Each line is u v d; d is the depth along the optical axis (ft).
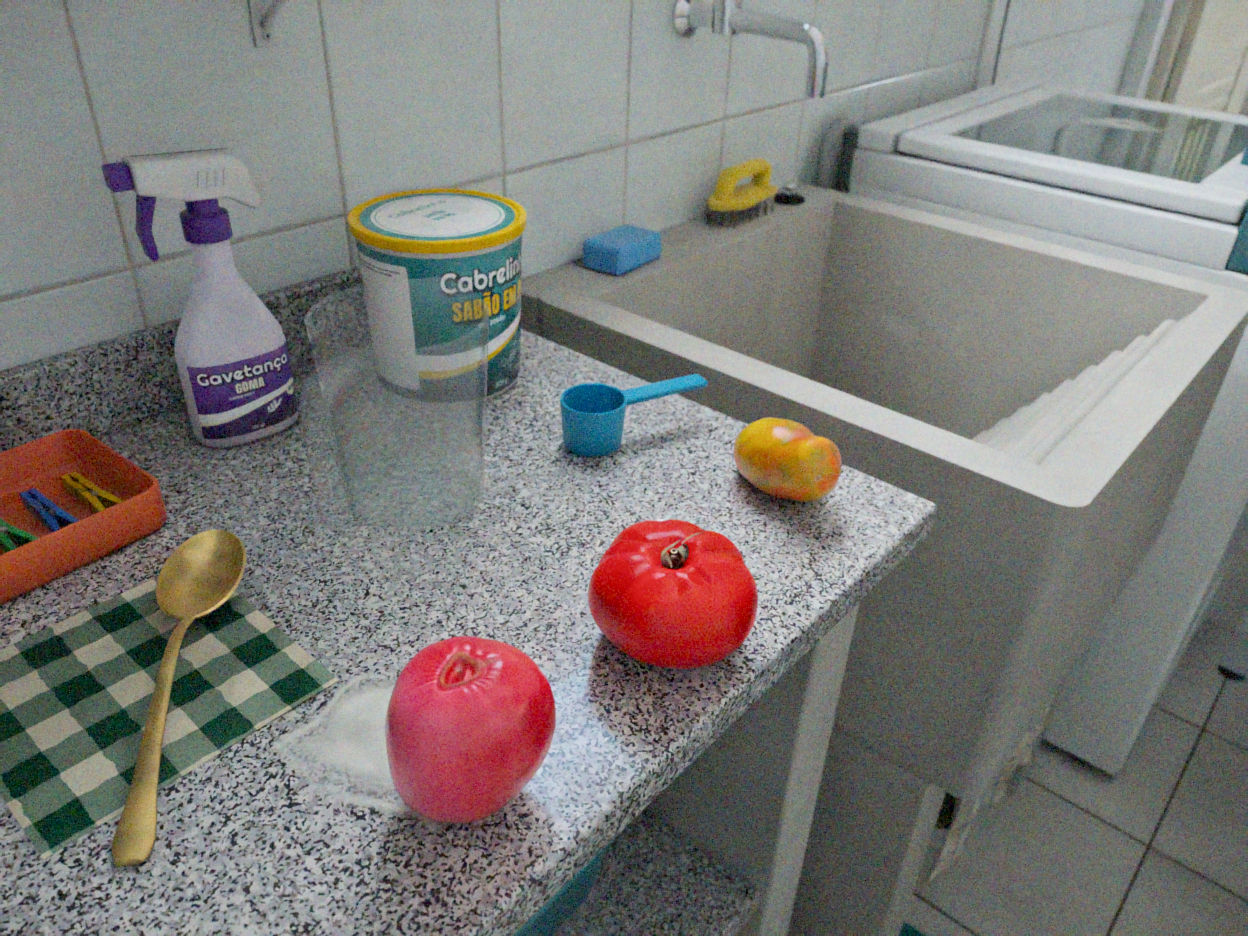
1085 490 2.457
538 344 3.087
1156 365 3.115
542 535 2.212
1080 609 3.090
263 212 2.693
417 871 1.468
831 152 4.719
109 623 1.907
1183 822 5.078
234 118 2.530
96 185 2.333
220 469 2.400
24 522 2.169
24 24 2.097
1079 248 4.252
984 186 4.422
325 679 1.796
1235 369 4.028
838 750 3.288
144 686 1.768
